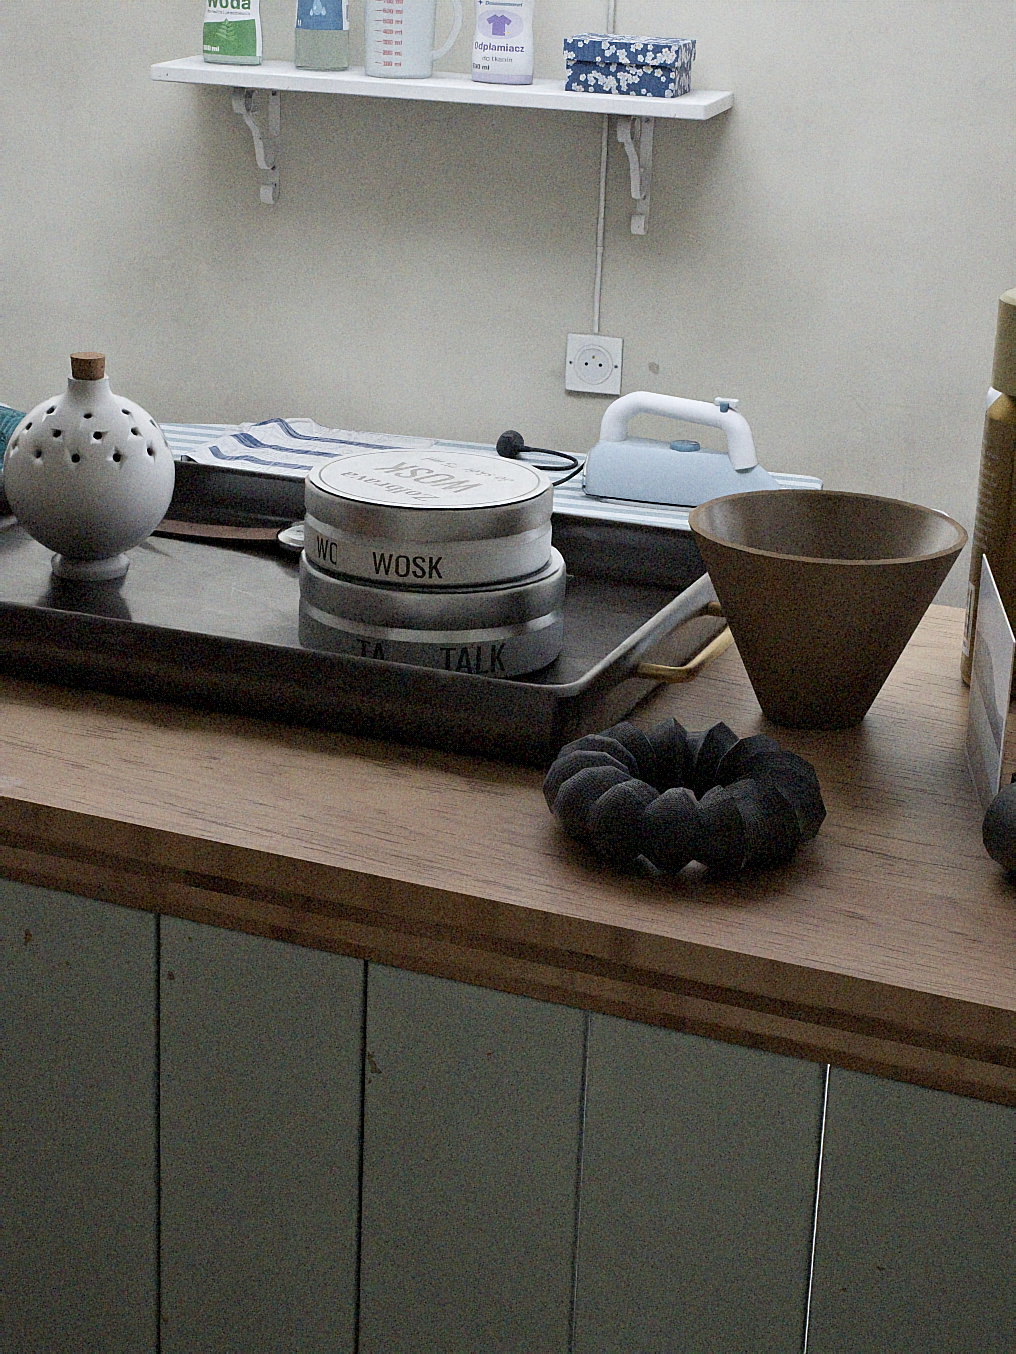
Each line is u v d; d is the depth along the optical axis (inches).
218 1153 35.63
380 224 153.94
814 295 148.14
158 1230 36.52
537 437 155.09
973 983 30.97
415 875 33.40
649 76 141.54
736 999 31.74
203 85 154.45
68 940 35.68
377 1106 34.35
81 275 160.10
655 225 149.47
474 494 39.82
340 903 33.70
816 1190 32.13
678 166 148.14
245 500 47.93
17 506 43.59
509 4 143.51
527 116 149.68
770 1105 31.96
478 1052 33.48
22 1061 36.59
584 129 148.99
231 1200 35.76
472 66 145.47
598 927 32.25
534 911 32.56
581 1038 32.81
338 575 39.82
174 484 44.43
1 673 40.26
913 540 40.03
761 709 40.03
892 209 145.57
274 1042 34.74
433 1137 34.12
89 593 43.56
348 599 39.62
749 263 148.63
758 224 147.85
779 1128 32.00
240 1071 35.10
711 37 145.56
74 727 38.10
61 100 157.16
